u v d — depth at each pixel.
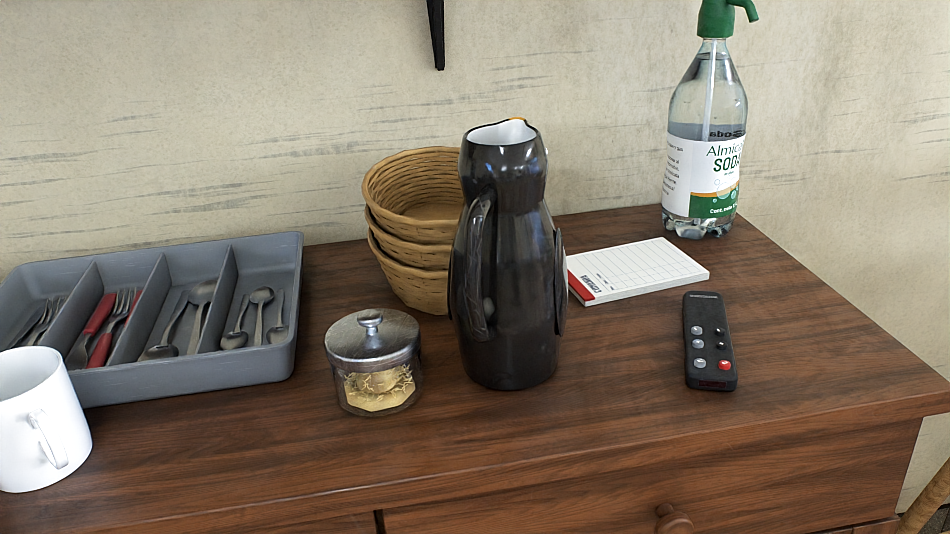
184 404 0.685
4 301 0.815
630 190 1.042
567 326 0.770
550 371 0.683
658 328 0.756
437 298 0.779
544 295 0.630
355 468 0.596
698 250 0.909
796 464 0.662
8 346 0.772
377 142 0.947
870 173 1.098
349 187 0.969
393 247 0.766
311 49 0.881
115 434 0.650
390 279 0.816
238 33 0.858
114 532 0.555
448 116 0.948
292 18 0.861
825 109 1.036
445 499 0.608
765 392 0.653
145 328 0.783
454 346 0.748
